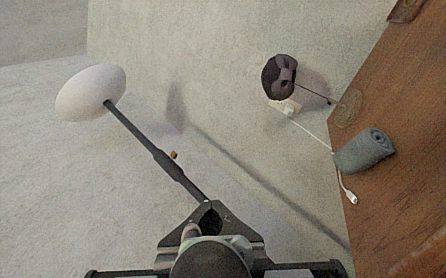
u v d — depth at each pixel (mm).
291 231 733
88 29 1540
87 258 526
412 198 214
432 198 193
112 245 564
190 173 847
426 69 285
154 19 1048
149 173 798
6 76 1112
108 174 750
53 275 483
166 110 1104
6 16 1102
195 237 118
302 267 112
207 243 106
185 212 697
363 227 262
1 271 468
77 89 644
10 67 1197
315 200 681
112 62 1391
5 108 907
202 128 956
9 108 913
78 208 624
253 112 775
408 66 330
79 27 1487
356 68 556
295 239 711
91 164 768
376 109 364
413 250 188
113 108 688
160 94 1115
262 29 703
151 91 1162
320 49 603
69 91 635
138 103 1202
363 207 279
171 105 1071
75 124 928
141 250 570
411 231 198
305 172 687
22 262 489
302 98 656
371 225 251
